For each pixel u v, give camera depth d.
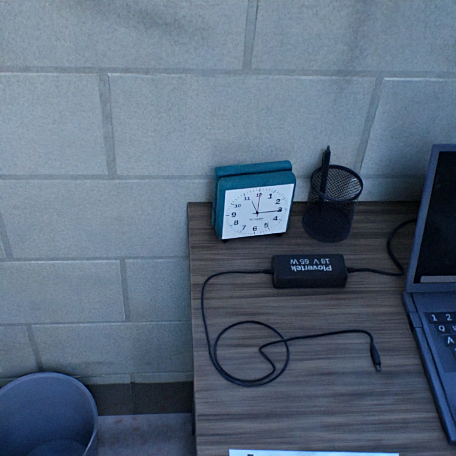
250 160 1.028
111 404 1.553
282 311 0.930
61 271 1.190
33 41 0.851
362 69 0.922
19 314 1.273
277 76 0.921
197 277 0.964
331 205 0.975
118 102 0.930
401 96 0.960
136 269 1.199
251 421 0.806
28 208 1.067
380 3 0.850
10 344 1.344
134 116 0.949
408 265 1.009
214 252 1.002
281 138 1.000
